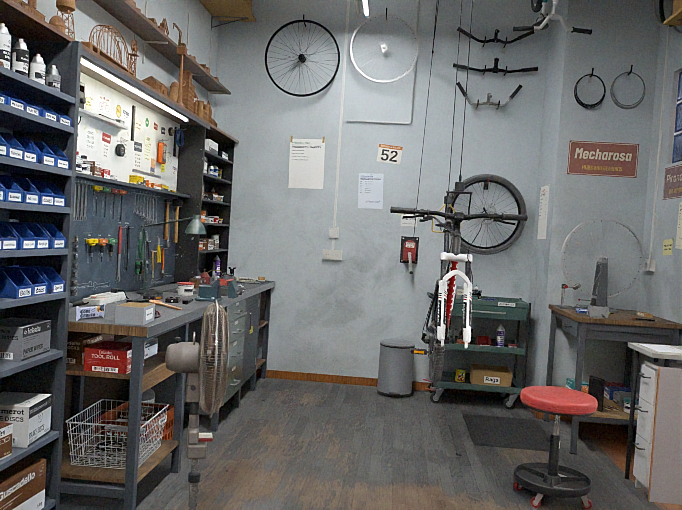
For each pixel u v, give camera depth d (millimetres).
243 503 3045
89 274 3457
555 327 4798
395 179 5533
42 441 2610
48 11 2952
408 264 5546
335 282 5599
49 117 2521
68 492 2793
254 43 5593
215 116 5638
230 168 5609
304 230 5607
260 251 5642
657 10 4742
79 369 2841
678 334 4019
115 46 3653
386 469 3611
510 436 4363
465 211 5495
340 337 5610
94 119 3436
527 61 5418
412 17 5481
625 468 3704
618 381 4842
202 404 2414
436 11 5413
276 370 5653
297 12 5556
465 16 5447
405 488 3354
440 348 3855
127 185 3660
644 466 3435
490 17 5431
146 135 4150
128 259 3897
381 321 5578
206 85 5207
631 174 4787
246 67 5604
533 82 5420
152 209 4286
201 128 4752
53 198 2580
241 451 3752
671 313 4226
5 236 2381
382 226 5553
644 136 4775
